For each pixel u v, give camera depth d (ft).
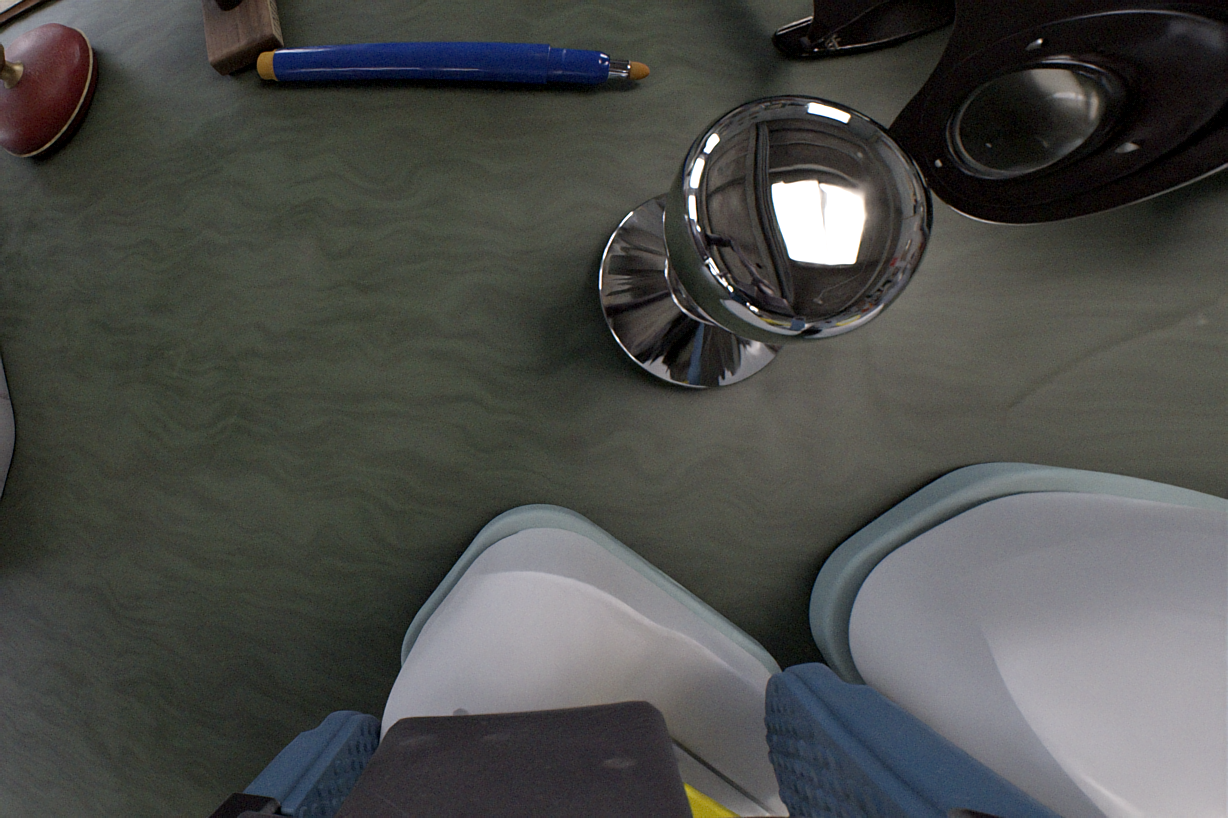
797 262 0.229
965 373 0.356
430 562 0.574
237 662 0.670
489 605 0.380
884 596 0.323
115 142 0.803
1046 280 0.338
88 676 0.782
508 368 0.549
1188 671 0.216
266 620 0.655
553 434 0.527
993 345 0.348
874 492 0.386
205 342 0.712
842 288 0.220
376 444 0.607
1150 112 0.234
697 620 0.400
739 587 0.438
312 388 0.644
